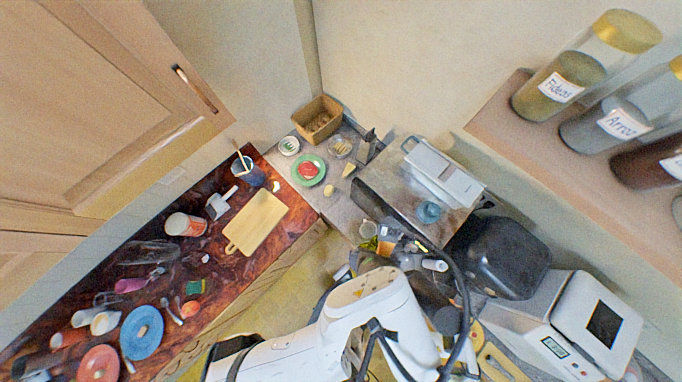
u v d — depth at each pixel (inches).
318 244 70.48
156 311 32.44
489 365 27.96
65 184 12.46
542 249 22.75
